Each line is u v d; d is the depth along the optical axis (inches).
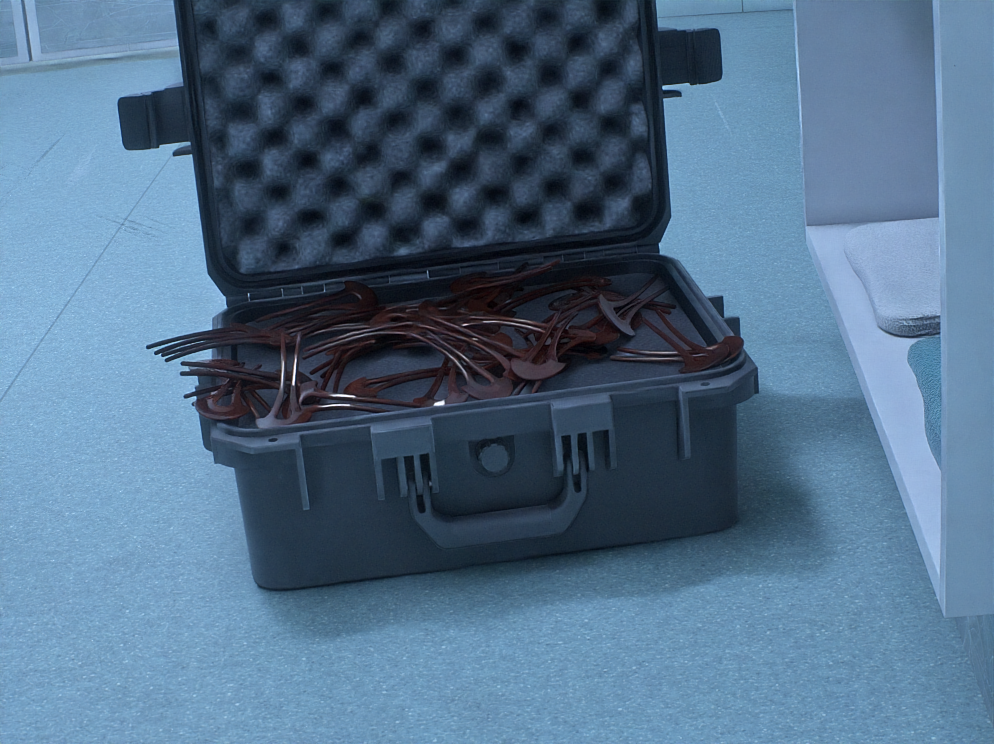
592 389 57.31
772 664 52.22
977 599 45.29
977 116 41.21
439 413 56.98
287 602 58.20
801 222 88.58
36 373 78.85
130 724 52.13
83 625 57.79
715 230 88.50
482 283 66.78
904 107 70.71
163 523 64.19
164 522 64.26
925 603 54.47
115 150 113.48
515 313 65.19
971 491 44.31
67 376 78.18
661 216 68.88
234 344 63.46
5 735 51.98
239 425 58.60
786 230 87.65
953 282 42.56
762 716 49.80
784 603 55.36
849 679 51.05
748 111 108.55
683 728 49.65
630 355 61.19
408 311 66.04
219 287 67.52
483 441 57.72
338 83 66.47
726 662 52.58
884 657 51.92
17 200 105.09
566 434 56.90
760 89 113.26
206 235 67.05
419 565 59.01
